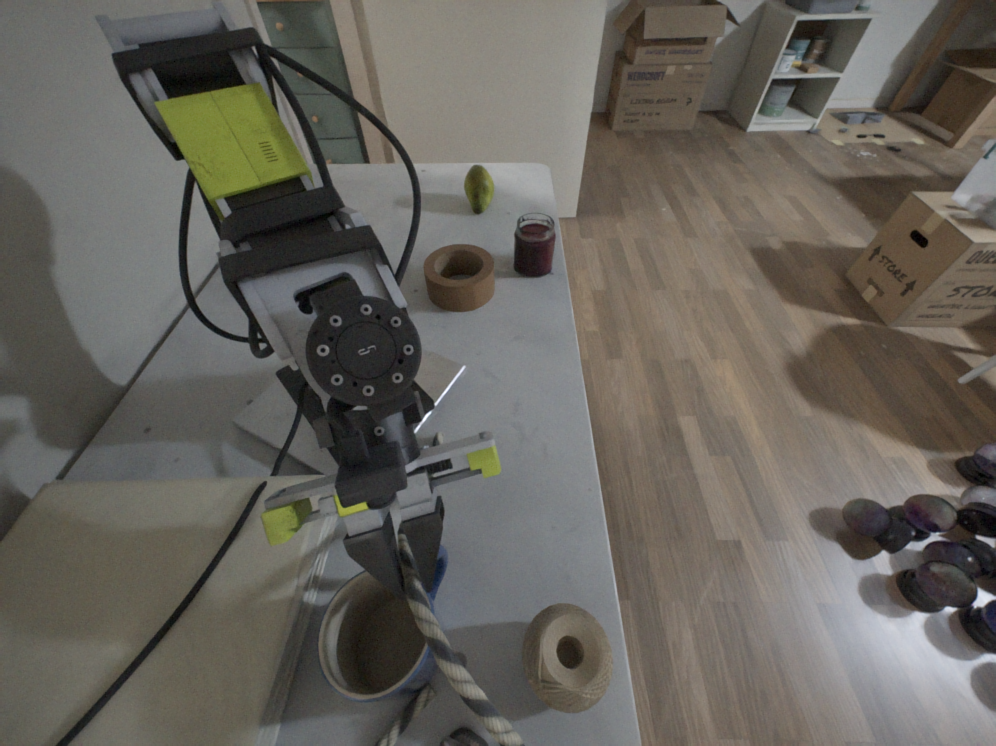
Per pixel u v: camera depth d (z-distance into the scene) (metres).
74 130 0.500
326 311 0.202
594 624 0.316
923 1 2.644
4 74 0.432
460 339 0.600
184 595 0.358
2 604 0.356
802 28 2.724
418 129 1.818
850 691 0.914
